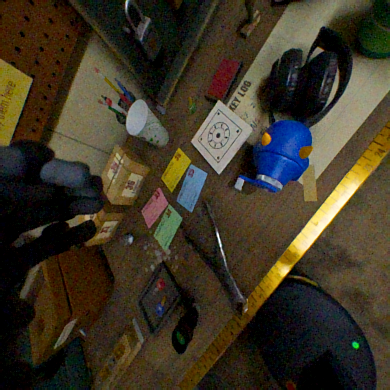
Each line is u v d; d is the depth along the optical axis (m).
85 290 0.394
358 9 0.246
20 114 0.289
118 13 0.282
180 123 0.403
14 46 0.245
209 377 1.128
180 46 0.411
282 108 0.257
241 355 1.043
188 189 0.364
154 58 0.346
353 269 0.829
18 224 0.071
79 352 0.480
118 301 0.439
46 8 0.249
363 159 0.222
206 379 1.136
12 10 0.227
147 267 0.400
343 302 0.833
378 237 0.798
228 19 0.367
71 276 0.395
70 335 0.391
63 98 0.337
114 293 0.451
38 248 0.081
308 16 0.281
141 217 0.433
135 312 0.402
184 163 0.378
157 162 0.427
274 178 0.191
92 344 0.472
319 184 0.245
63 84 0.325
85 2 0.245
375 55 0.225
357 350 0.621
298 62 0.218
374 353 0.759
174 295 0.347
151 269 0.393
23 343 0.419
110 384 0.408
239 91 0.331
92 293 0.400
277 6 0.312
